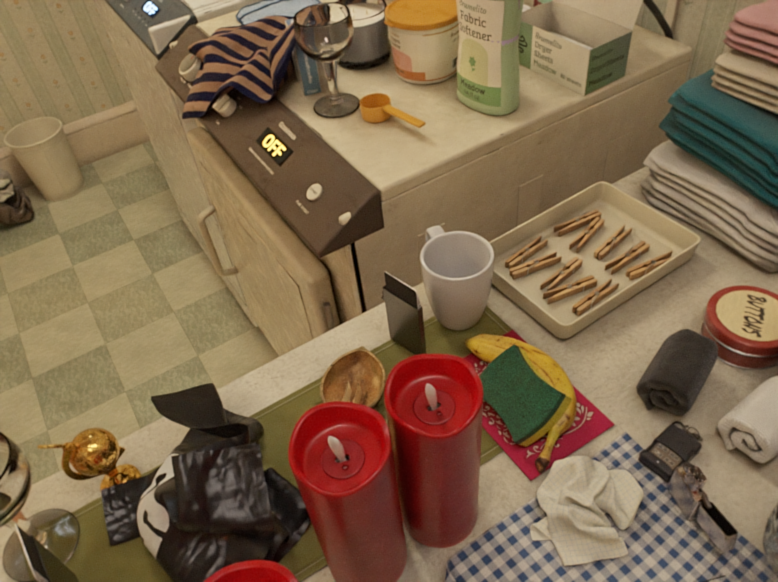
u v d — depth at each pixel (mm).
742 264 839
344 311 1096
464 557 613
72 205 2635
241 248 1424
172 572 607
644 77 1058
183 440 718
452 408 509
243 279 1607
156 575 630
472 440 501
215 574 414
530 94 1028
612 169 1159
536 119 981
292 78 1145
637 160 1187
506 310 825
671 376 667
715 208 845
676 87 1121
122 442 743
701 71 1208
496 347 738
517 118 984
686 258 837
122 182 2716
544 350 774
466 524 603
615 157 1142
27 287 2309
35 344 2108
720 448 665
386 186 899
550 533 615
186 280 2251
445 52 1044
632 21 982
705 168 863
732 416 639
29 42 2479
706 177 849
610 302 780
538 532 622
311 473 483
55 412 1906
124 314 2164
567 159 1075
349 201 906
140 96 1916
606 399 719
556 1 1131
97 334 2112
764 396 642
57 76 2597
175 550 609
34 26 2457
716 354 696
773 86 761
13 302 2261
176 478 571
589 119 1045
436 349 790
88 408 1904
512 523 631
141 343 2065
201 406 701
